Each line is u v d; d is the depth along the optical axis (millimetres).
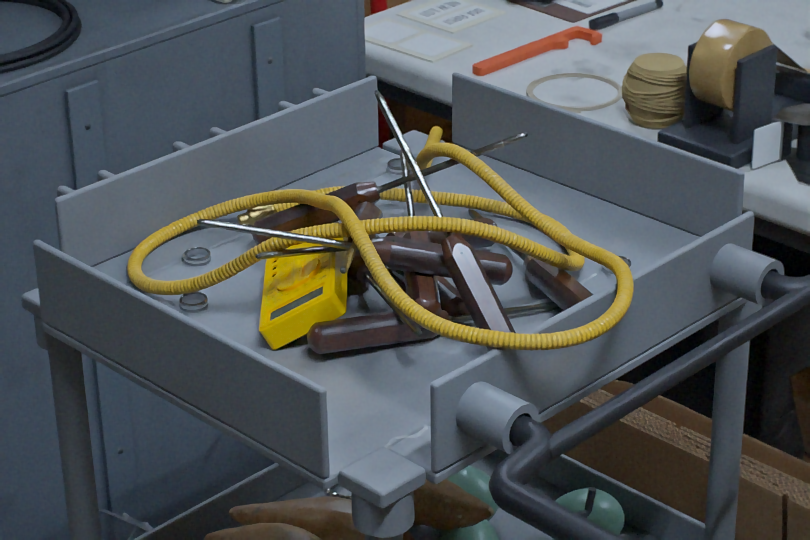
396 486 1371
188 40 2292
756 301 1548
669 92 2305
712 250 1561
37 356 2281
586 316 1461
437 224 1523
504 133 1848
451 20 2678
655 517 1883
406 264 1540
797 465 2168
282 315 1540
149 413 2445
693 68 2227
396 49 2581
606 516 1840
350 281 1654
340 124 1853
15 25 2283
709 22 2659
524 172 1844
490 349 1507
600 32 2632
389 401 1479
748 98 2225
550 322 1432
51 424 2331
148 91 2273
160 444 2477
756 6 2712
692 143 2248
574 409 2128
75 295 1545
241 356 1405
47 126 2182
